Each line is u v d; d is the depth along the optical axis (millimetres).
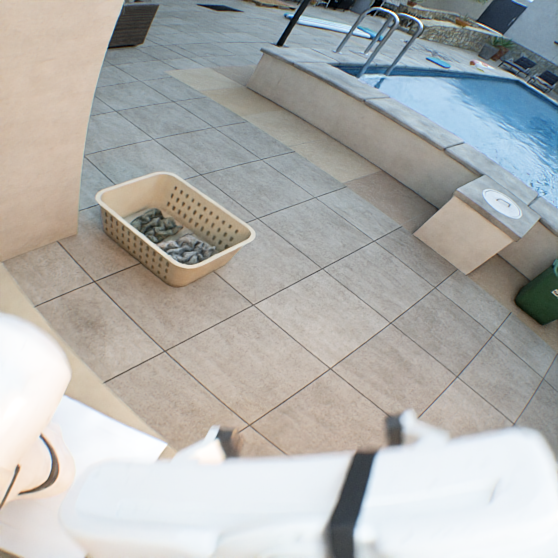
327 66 3030
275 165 2633
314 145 2953
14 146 1138
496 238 2253
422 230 2542
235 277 1952
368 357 1884
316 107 3051
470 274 2531
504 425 1845
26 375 240
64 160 1366
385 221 2599
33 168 1291
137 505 148
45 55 884
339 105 2922
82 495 146
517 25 11422
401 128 2736
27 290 1567
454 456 158
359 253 2324
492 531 104
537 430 1881
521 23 11275
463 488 136
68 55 941
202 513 142
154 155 2349
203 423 1458
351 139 3035
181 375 1560
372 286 2188
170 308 1739
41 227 1606
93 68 1059
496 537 102
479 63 7910
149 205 2041
